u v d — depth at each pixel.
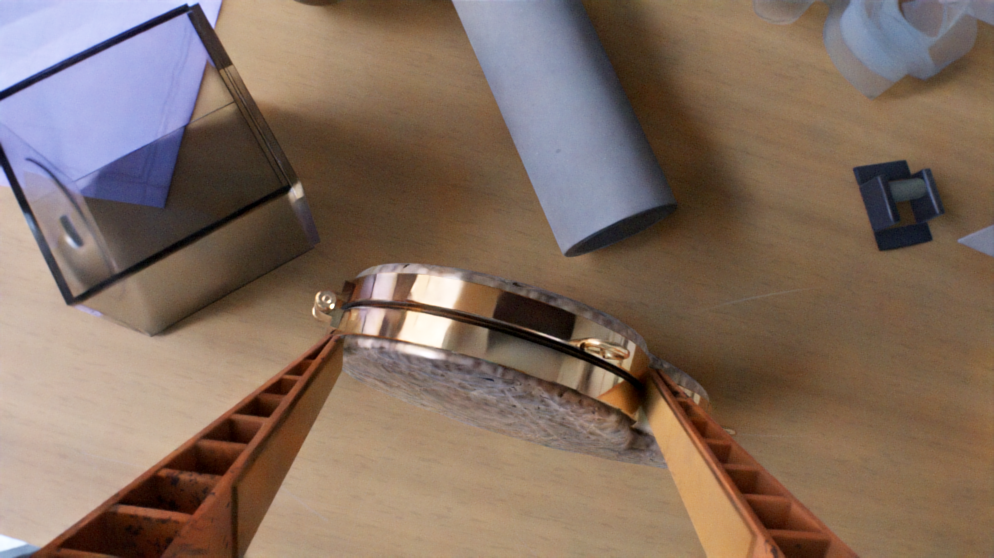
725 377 0.303
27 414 0.258
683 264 0.312
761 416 0.301
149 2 0.304
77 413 0.261
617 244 0.310
